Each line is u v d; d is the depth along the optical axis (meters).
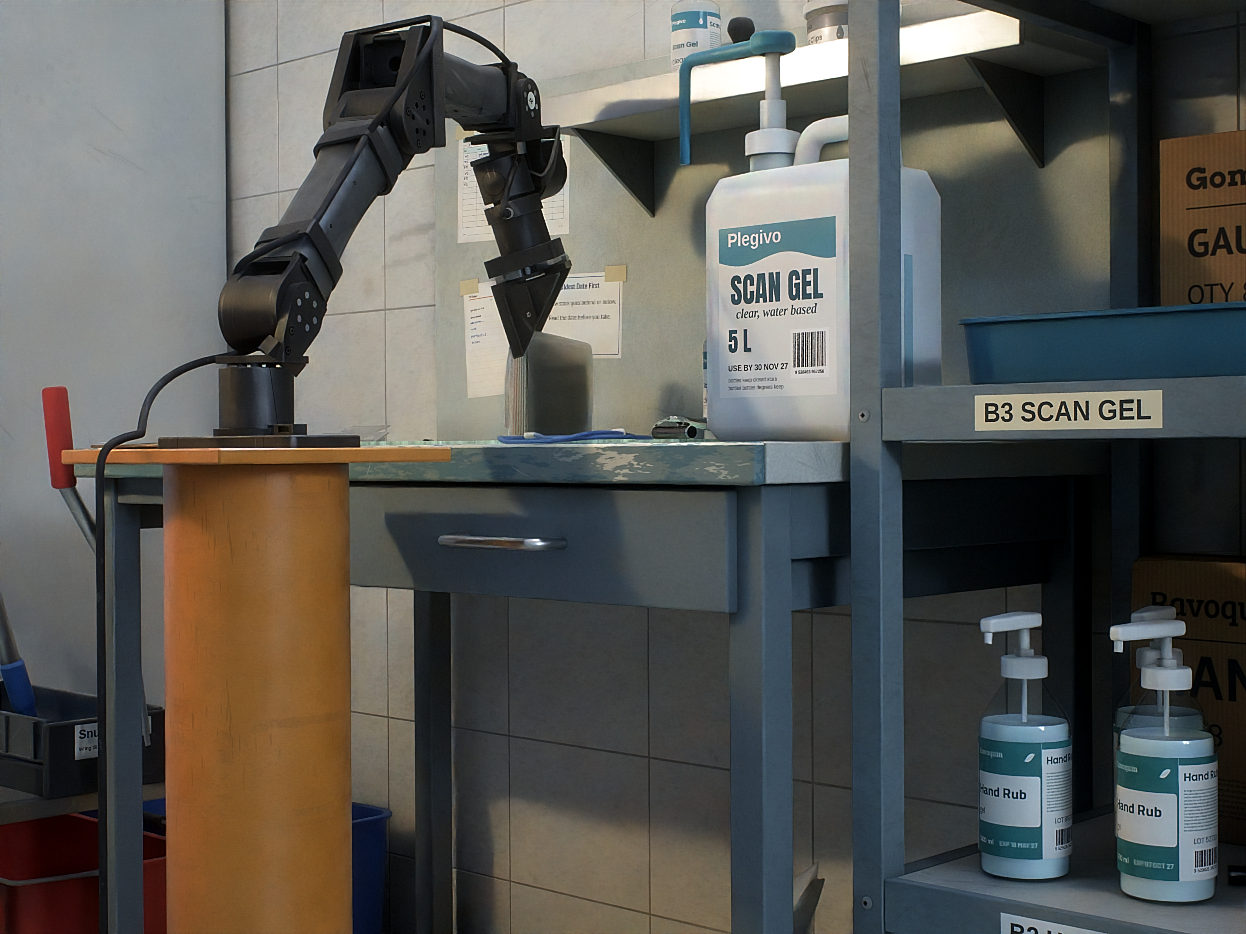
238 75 2.772
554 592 1.519
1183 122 1.706
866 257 1.407
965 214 1.851
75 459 1.474
